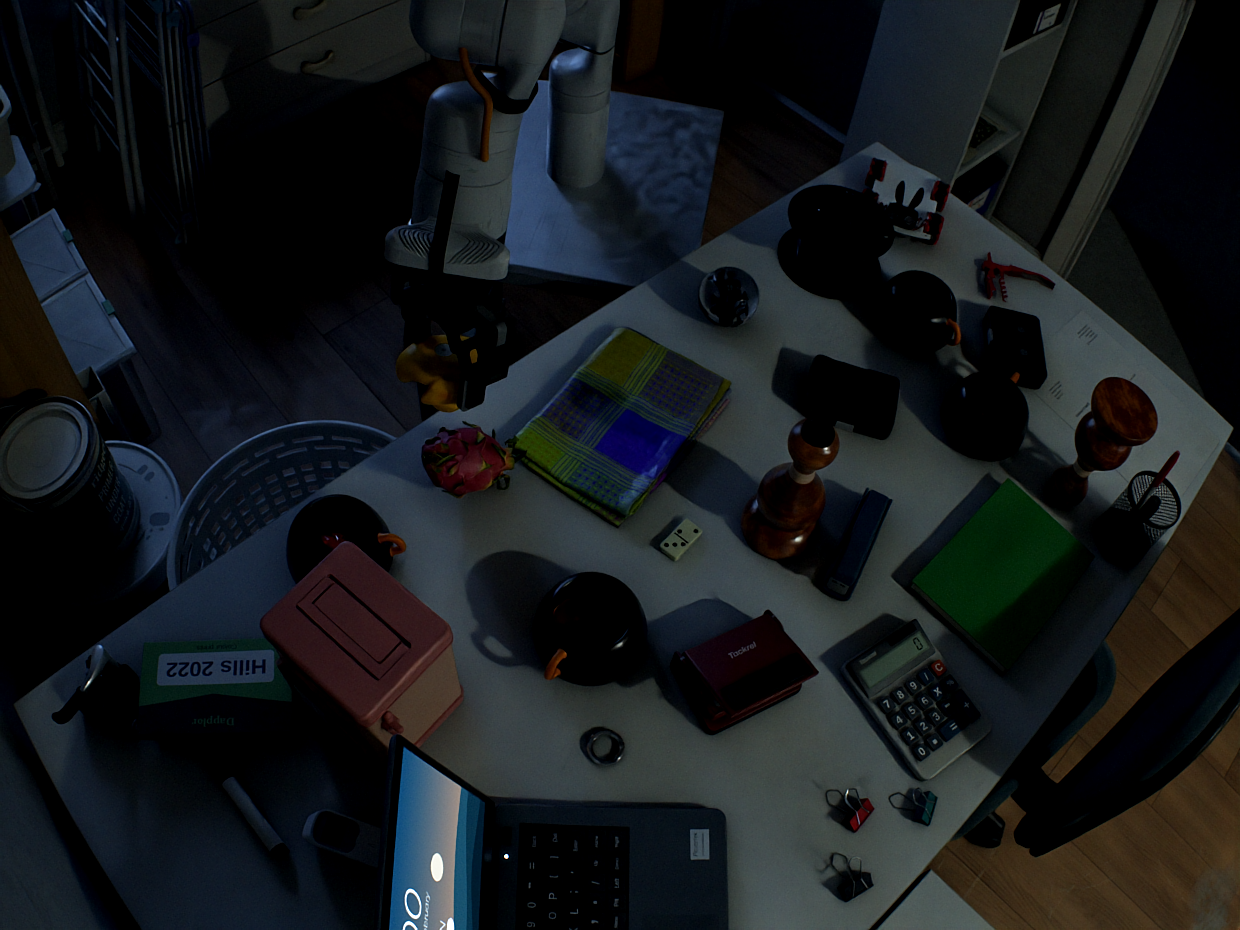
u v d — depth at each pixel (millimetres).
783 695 957
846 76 2910
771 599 1035
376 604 813
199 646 931
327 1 2315
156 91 2085
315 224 2348
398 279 811
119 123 2051
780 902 848
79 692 818
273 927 792
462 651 976
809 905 847
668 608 1021
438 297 775
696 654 939
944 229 1407
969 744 936
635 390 1169
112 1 1801
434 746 915
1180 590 1916
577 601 1005
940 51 1781
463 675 961
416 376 812
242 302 2186
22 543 1286
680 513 1089
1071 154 2082
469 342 777
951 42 1747
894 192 1396
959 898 851
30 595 1544
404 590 823
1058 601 1034
